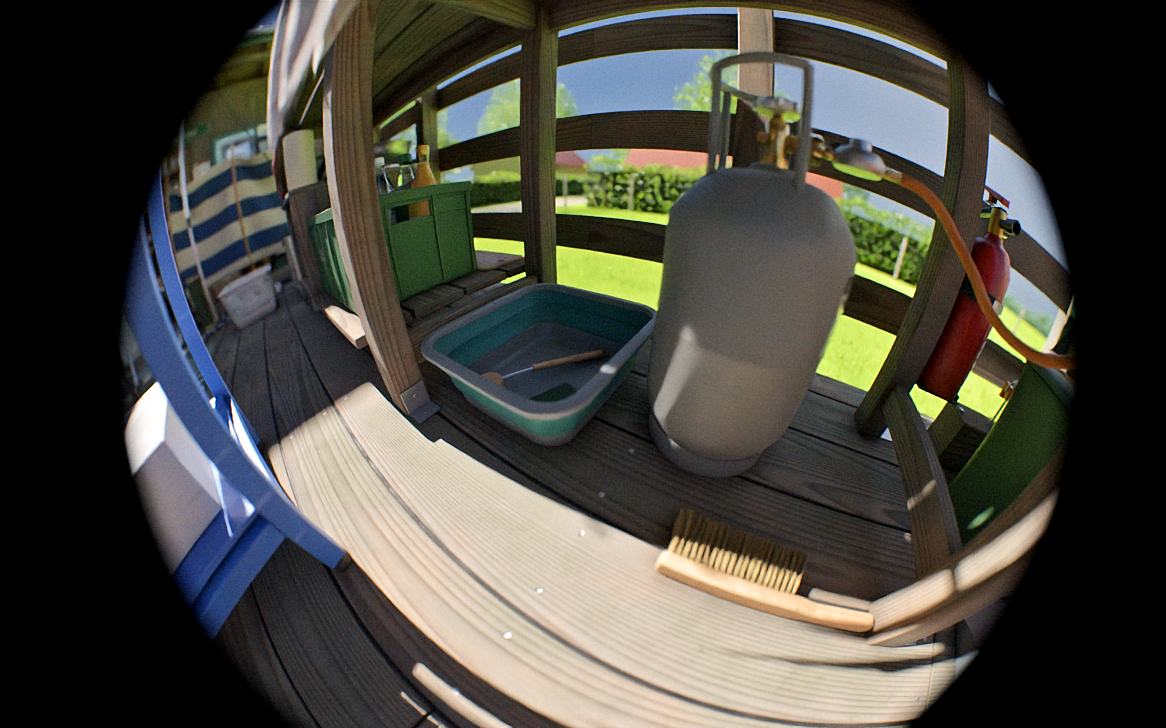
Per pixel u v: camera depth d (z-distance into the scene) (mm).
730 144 477
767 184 203
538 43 375
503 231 914
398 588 224
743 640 195
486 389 343
